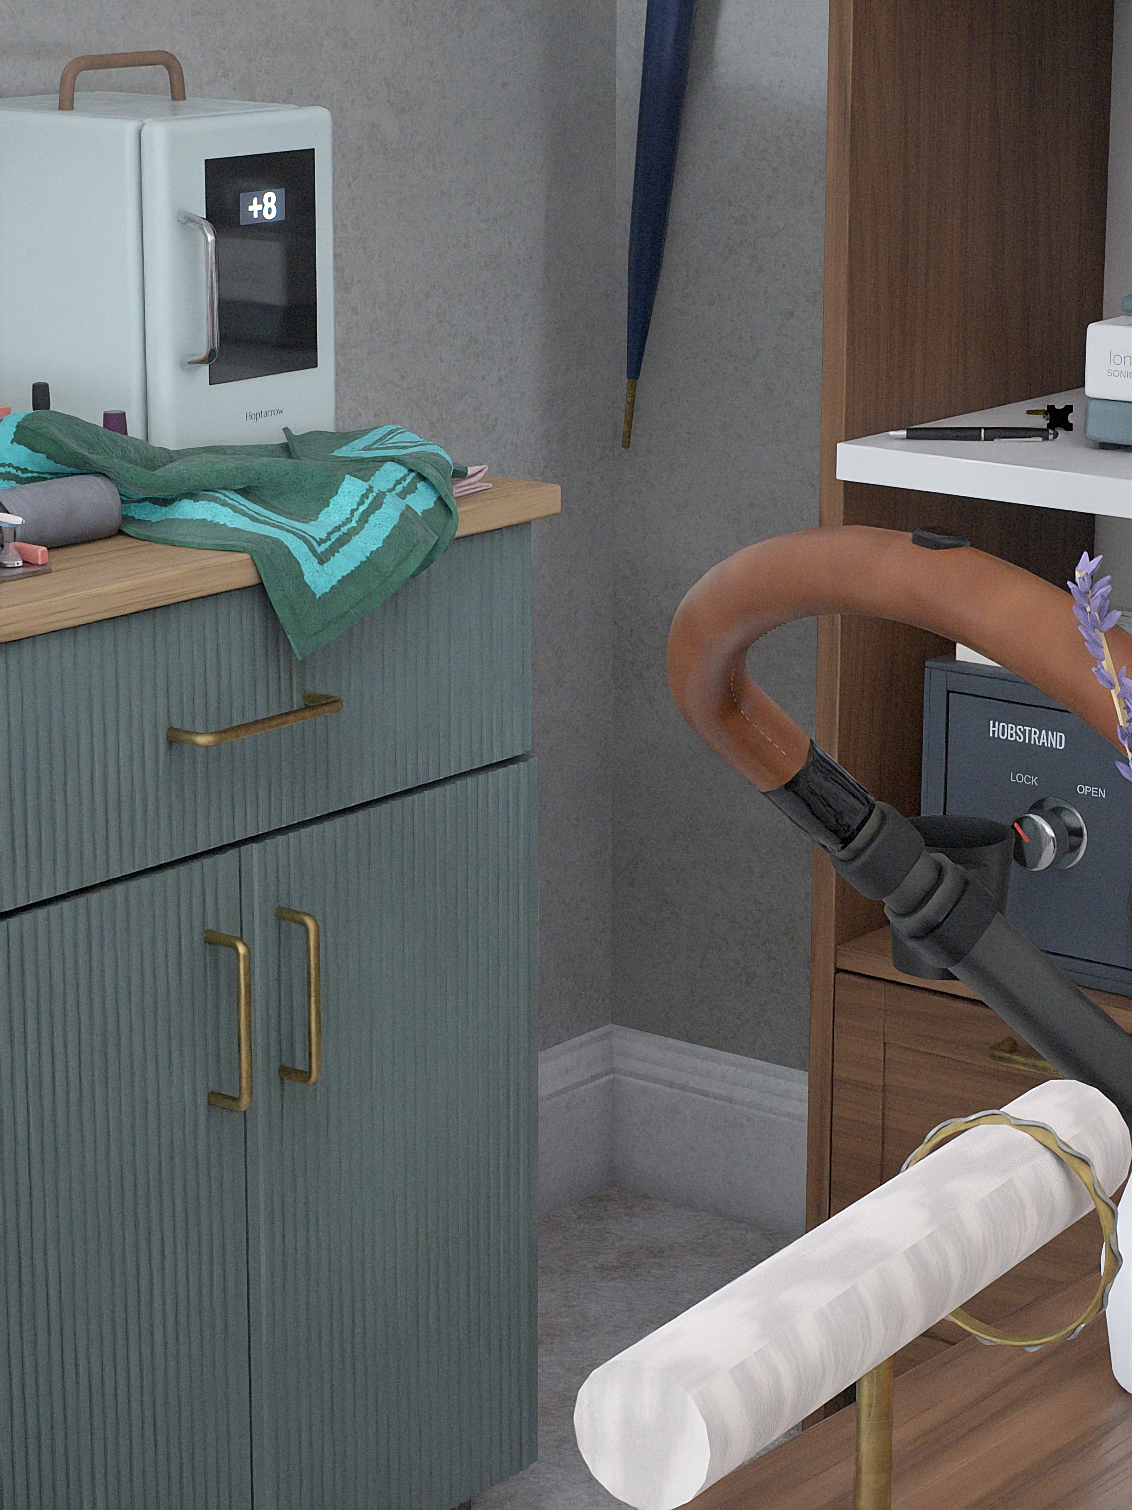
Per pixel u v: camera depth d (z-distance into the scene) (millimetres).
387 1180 2883
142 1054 2644
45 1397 2620
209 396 2883
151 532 2683
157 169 2809
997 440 3094
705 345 3713
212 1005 2694
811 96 3580
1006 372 3279
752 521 3718
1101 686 1406
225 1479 2785
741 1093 3846
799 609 1599
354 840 2789
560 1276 3731
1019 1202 1030
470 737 2878
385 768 2808
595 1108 3927
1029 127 3247
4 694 2485
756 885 3802
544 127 3641
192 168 2830
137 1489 2711
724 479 3730
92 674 2548
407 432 2911
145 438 2879
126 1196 2654
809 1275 953
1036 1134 1053
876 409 3128
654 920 3893
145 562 2602
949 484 3028
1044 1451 1214
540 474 3720
